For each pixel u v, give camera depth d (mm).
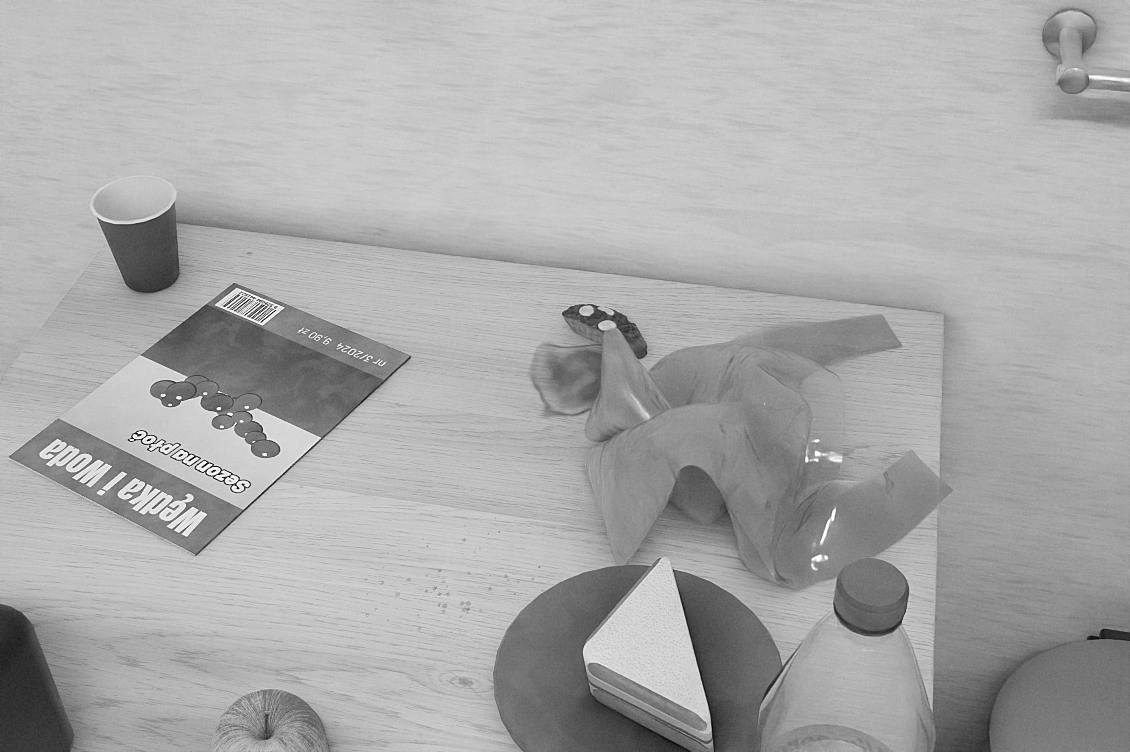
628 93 1274
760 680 1010
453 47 1281
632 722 999
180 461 1199
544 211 1373
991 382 1392
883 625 671
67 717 956
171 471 1191
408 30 1279
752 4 1197
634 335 1294
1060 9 1146
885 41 1193
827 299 1370
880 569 681
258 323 1334
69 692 1029
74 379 1283
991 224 1282
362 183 1396
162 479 1184
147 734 1002
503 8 1246
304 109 1355
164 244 1345
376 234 1433
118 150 1432
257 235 1443
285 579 1106
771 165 1290
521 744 969
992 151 1237
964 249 1304
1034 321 1338
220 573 1111
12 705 885
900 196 1283
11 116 1433
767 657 1022
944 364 1390
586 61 1262
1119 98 1183
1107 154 1216
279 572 1111
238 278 1390
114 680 1037
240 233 1446
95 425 1233
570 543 1130
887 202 1290
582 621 1060
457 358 1298
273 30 1308
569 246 1393
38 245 1537
